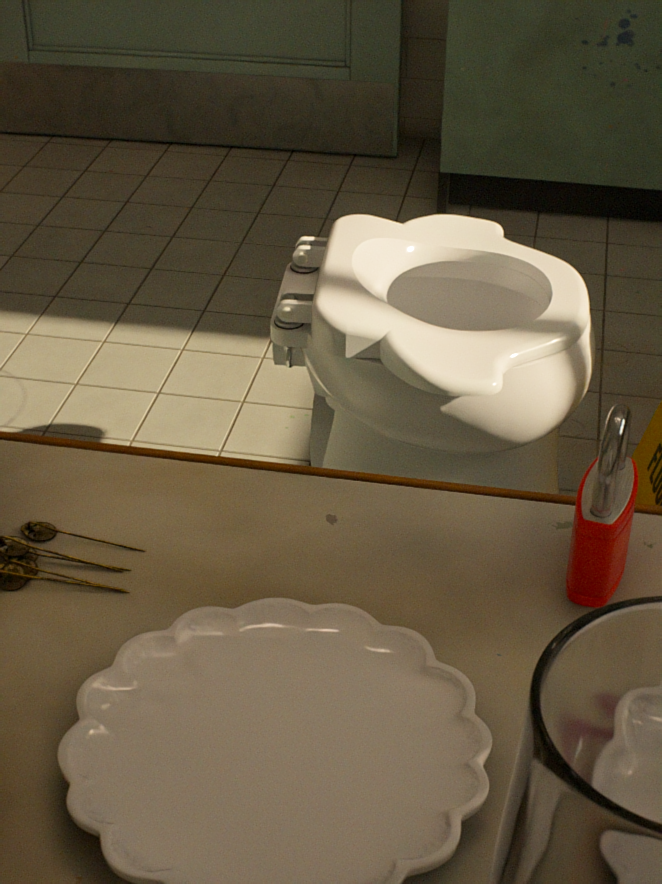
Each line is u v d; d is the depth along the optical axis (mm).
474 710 482
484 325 1941
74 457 634
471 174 2981
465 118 2842
